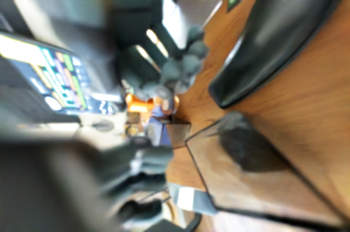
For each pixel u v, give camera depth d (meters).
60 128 1.045
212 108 0.172
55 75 0.374
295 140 0.094
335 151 0.077
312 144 0.086
